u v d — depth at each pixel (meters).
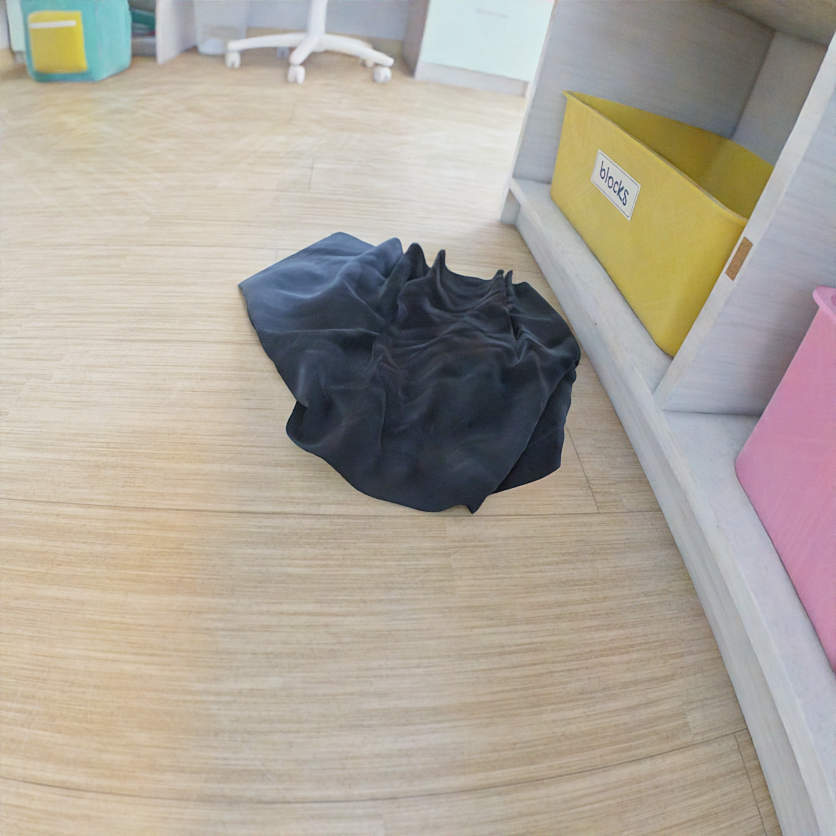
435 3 1.418
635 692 0.314
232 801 0.235
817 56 0.513
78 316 0.487
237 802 0.236
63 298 0.504
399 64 1.814
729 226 0.356
